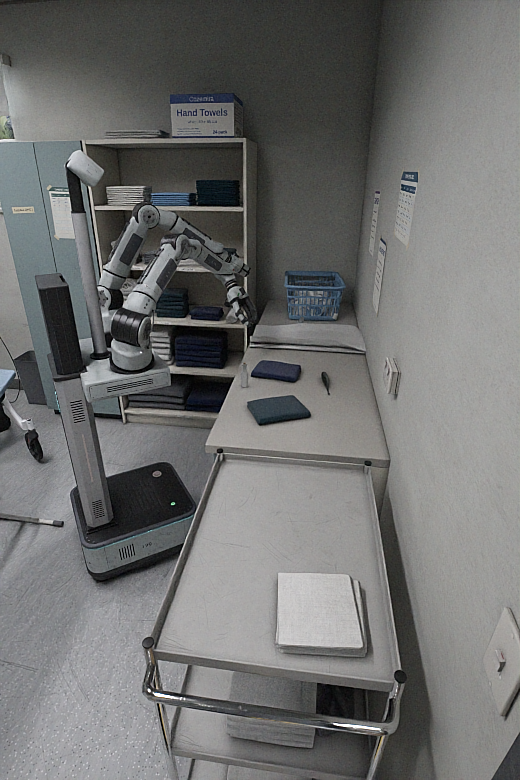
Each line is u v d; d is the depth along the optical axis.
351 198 2.782
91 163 1.419
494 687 0.543
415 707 0.901
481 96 0.754
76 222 1.525
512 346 0.587
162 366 1.686
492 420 0.636
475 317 0.730
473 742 0.608
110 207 2.586
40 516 2.387
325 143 2.662
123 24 2.516
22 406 3.528
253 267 2.923
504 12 0.666
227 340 3.170
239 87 2.588
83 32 2.559
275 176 2.784
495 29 0.701
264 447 1.423
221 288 3.159
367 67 2.458
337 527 1.112
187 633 0.847
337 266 2.985
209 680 1.122
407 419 1.178
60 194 2.587
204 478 2.709
